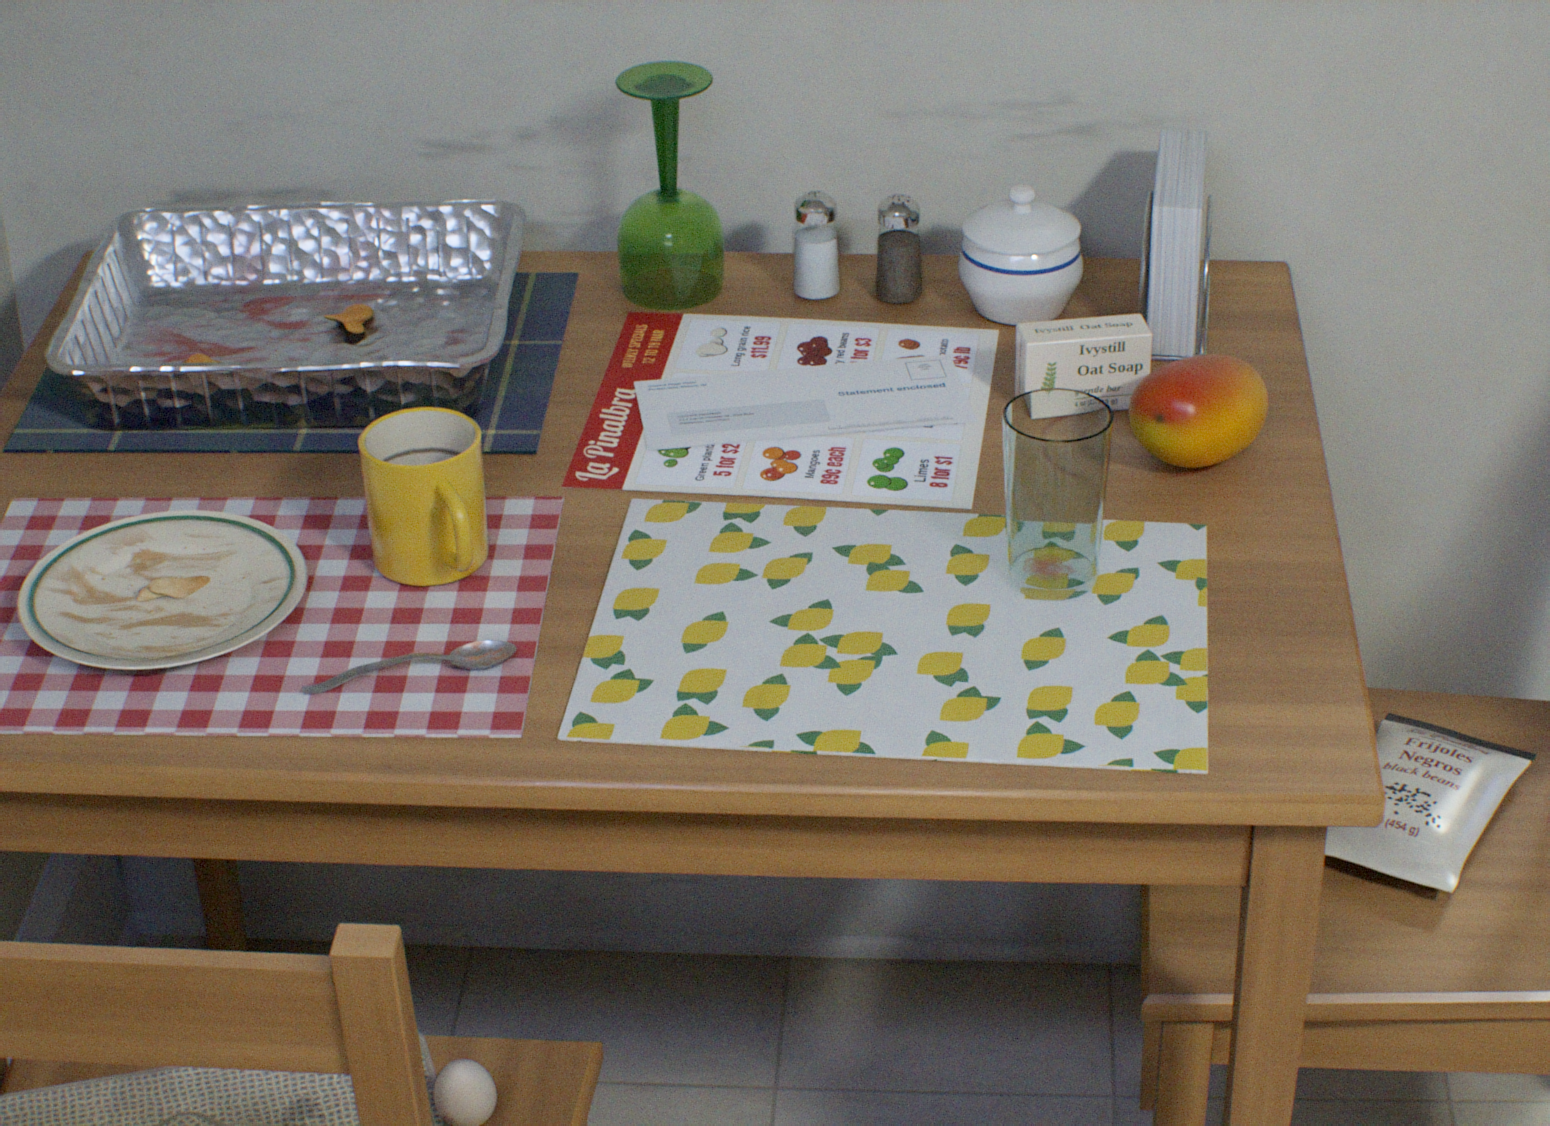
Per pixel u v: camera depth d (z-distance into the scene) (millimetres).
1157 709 1850
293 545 2006
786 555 2014
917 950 2816
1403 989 2076
